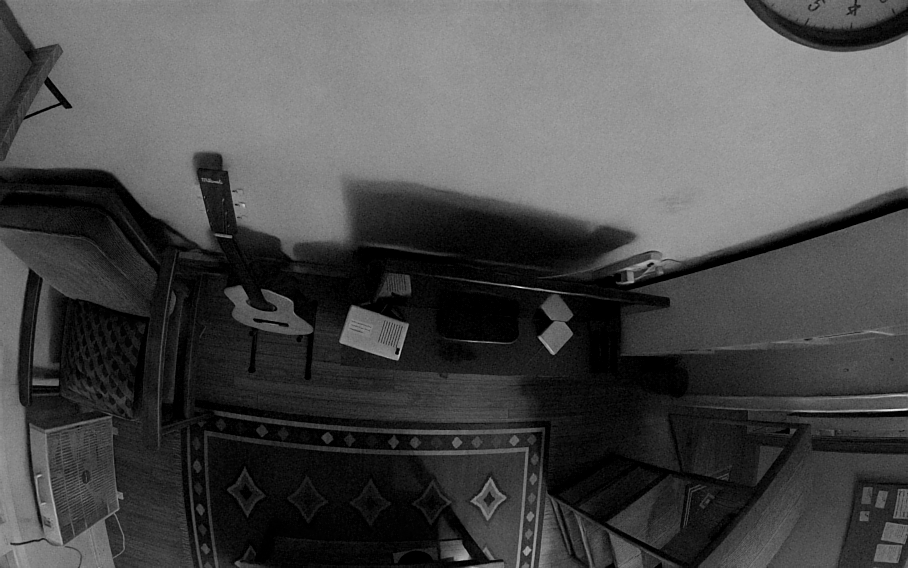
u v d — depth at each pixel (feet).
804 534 5.047
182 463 3.695
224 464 3.950
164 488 3.481
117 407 2.448
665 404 6.792
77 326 2.353
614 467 5.841
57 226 1.519
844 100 0.952
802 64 0.887
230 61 1.126
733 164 1.712
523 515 5.303
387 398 5.021
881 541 3.022
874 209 1.718
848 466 4.650
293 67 1.234
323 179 2.268
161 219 2.895
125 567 2.717
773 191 1.895
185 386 3.285
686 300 3.729
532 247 3.524
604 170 2.012
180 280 3.190
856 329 1.813
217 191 1.878
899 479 3.273
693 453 6.883
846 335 3.002
